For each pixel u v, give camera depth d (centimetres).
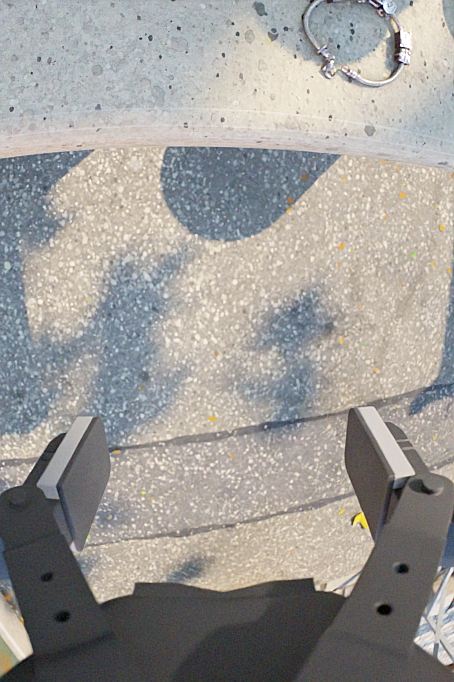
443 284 115.3
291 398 117.7
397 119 22.6
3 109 18.2
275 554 141.7
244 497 127.8
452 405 134.2
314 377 116.8
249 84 20.4
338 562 152.5
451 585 179.6
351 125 22.3
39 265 90.9
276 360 112.3
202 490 123.3
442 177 103.0
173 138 21.7
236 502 127.9
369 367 119.8
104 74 18.7
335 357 115.9
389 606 5.2
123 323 100.1
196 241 96.7
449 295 117.2
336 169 96.8
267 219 98.2
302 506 134.8
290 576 149.1
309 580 6.6
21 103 18.3
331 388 119.5
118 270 95.4
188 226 95.1
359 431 11.5
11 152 20.5
